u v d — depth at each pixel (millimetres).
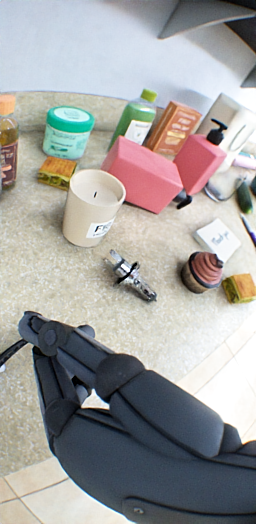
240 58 437
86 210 245
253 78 504
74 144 368
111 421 52
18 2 134
